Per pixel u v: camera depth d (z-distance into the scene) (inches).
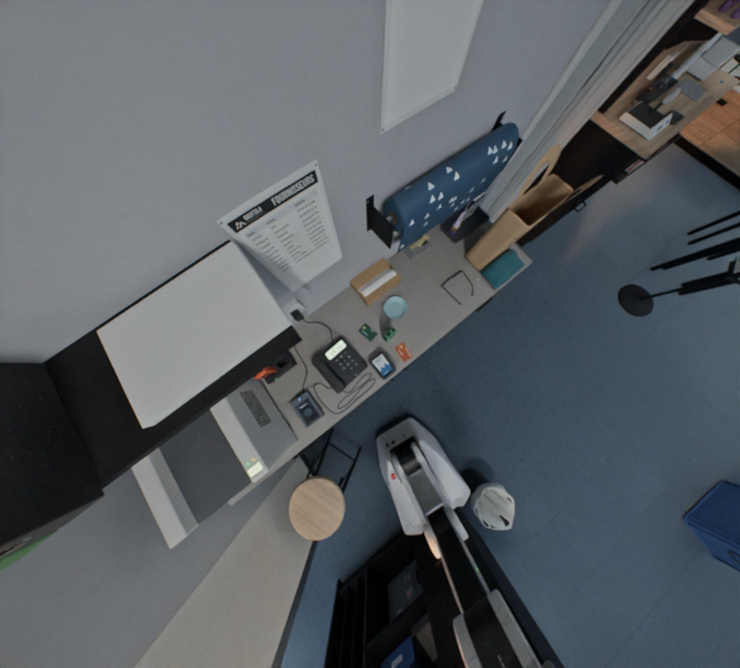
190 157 9.04
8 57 5.10
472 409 63.33
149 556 21.86
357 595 47.70
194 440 22.67
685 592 52.42
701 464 58.87
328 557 55.60
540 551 55.09
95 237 9.10
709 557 53.96
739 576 52.90
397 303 33.66
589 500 57.48
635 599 52.34
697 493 57.30
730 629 50.54
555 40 17.41
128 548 20.98
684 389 63.49
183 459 22.26
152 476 20.66
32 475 8.92
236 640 23.11
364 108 12.17
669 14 28.11
